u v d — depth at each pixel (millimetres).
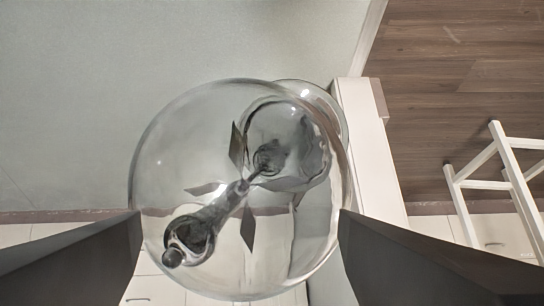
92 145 1920
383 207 1369
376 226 112
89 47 1450
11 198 2268
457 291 74
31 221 2365
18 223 2354
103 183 2202
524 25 1499
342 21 1429
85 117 1754
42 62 1492
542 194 2670
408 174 2341
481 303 68
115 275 115
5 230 2272
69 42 1427
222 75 1604
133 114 1759
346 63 1595
